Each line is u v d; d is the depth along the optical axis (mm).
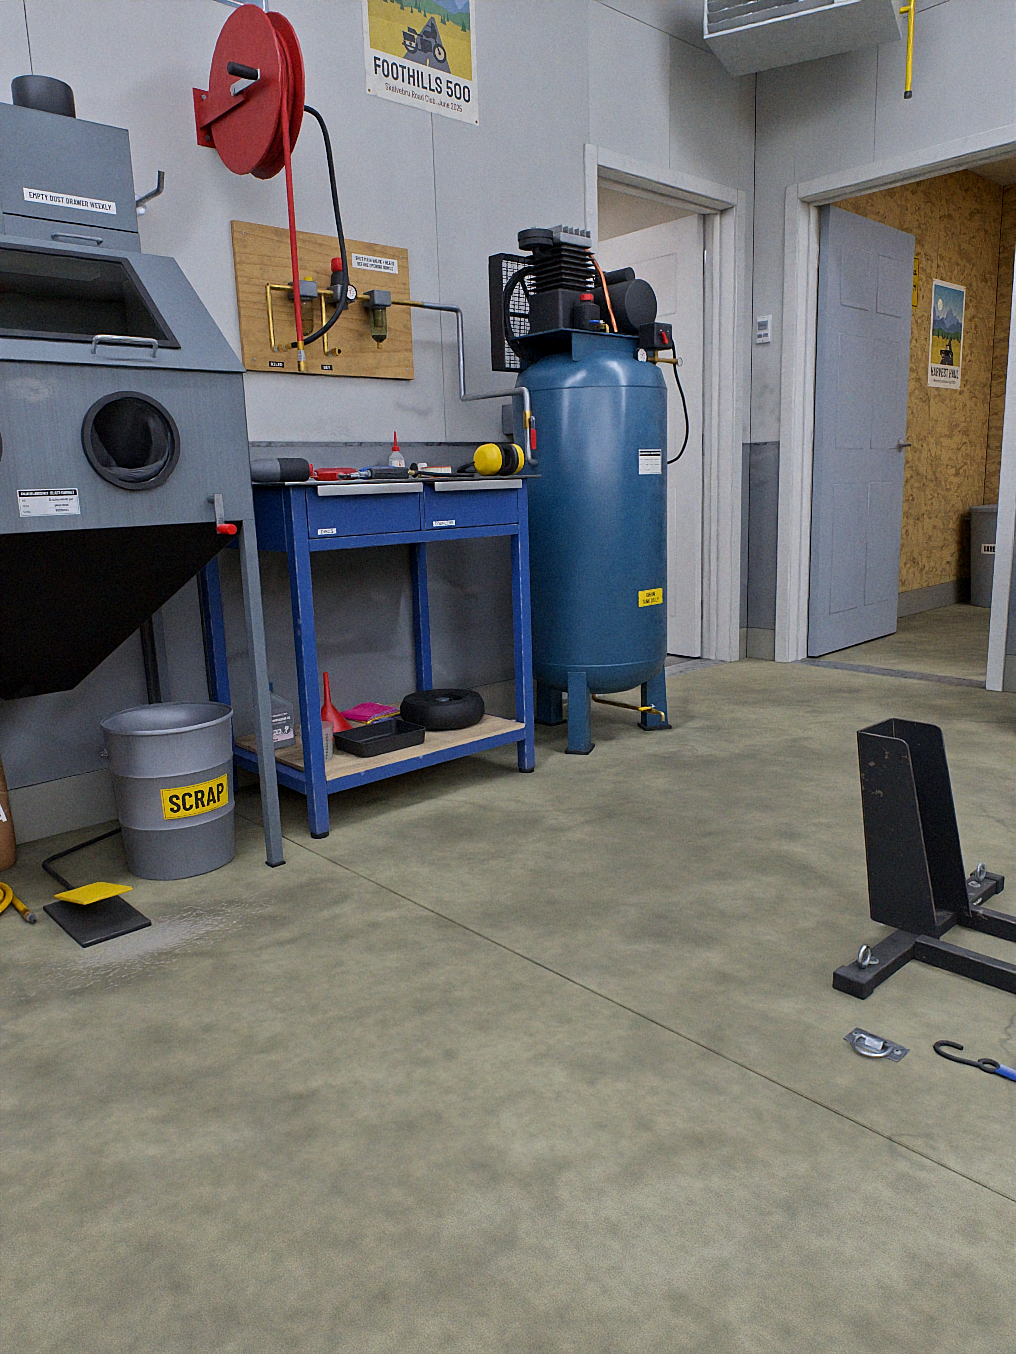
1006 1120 1310
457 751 2722
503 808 2623
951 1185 1195
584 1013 1607
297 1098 1408
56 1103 1413
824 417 4335
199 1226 1168
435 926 1939
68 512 1854
